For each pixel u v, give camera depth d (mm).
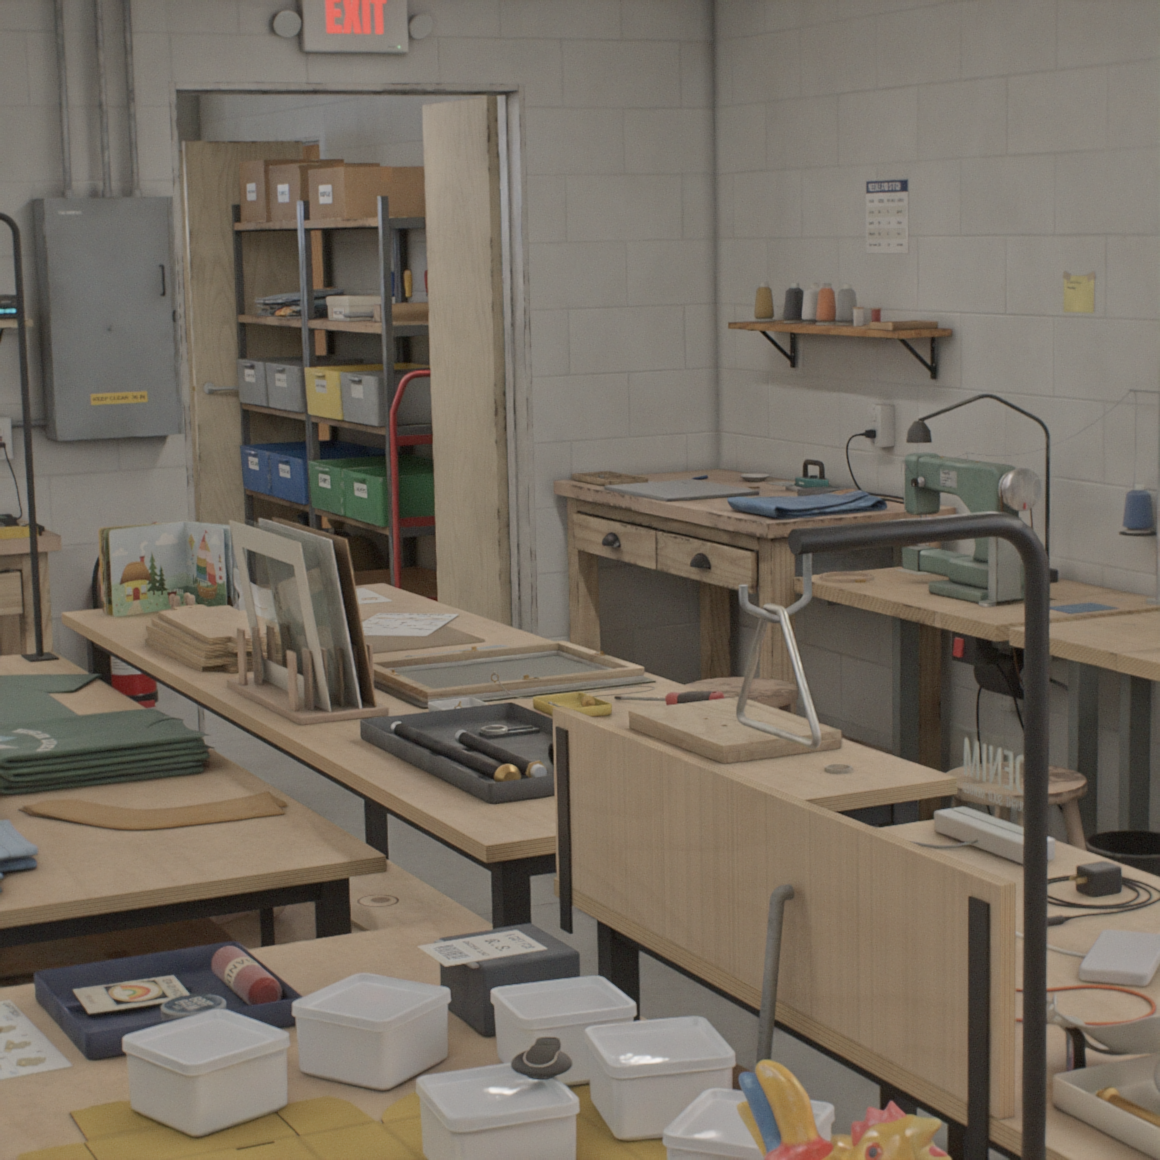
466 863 6377
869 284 6769
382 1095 2275
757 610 1599
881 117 6644
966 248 6335
